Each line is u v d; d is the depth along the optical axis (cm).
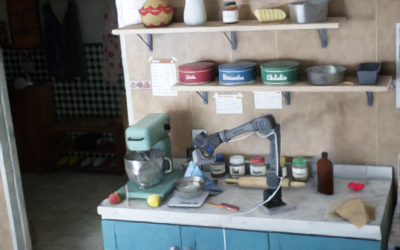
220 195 356.0
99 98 690.9
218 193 358.1
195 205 341.0
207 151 340.1
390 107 350.0
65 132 713.5
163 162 360.3
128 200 351.8
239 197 351.3
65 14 667.3
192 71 357.0
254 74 354.5
